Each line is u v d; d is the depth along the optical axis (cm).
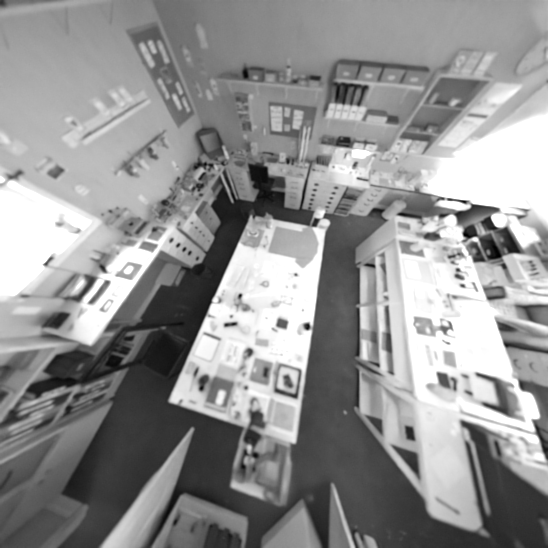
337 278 233.0
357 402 167.4
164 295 218.9
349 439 154.3
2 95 86.1
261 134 225.3
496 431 93.0
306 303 137.6
